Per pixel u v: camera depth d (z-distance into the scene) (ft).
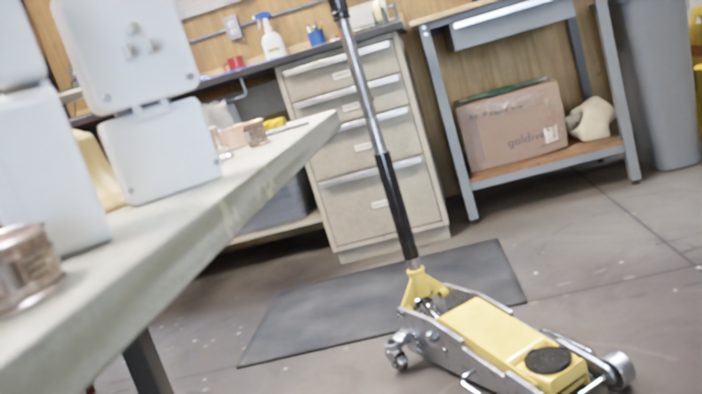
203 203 1.038
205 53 10.252
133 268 0.731
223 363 6.436
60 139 0.873
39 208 0.864
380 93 7.788
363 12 9.287
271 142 1.855
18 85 0.895
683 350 4.365
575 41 9.413
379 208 8.175
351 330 6.246
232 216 1.085
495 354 4.359
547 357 4.167
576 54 9.459
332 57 7.624
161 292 0.779
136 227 0.993
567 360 4.056
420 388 4.871
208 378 6.184
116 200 1.309
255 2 9.962
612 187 8.427
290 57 7.629
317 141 1.977
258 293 8.364
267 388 5.612
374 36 7.471
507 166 8.562
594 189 8.571
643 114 8.403
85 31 1.116
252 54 10.180
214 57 10.254
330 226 8.332
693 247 5.916
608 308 5.247
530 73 9.823
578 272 6.110
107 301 0.664
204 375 6.281
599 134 8.513
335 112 2.475
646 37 7.902
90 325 0.625
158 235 0.864
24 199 0.854
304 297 7.597
